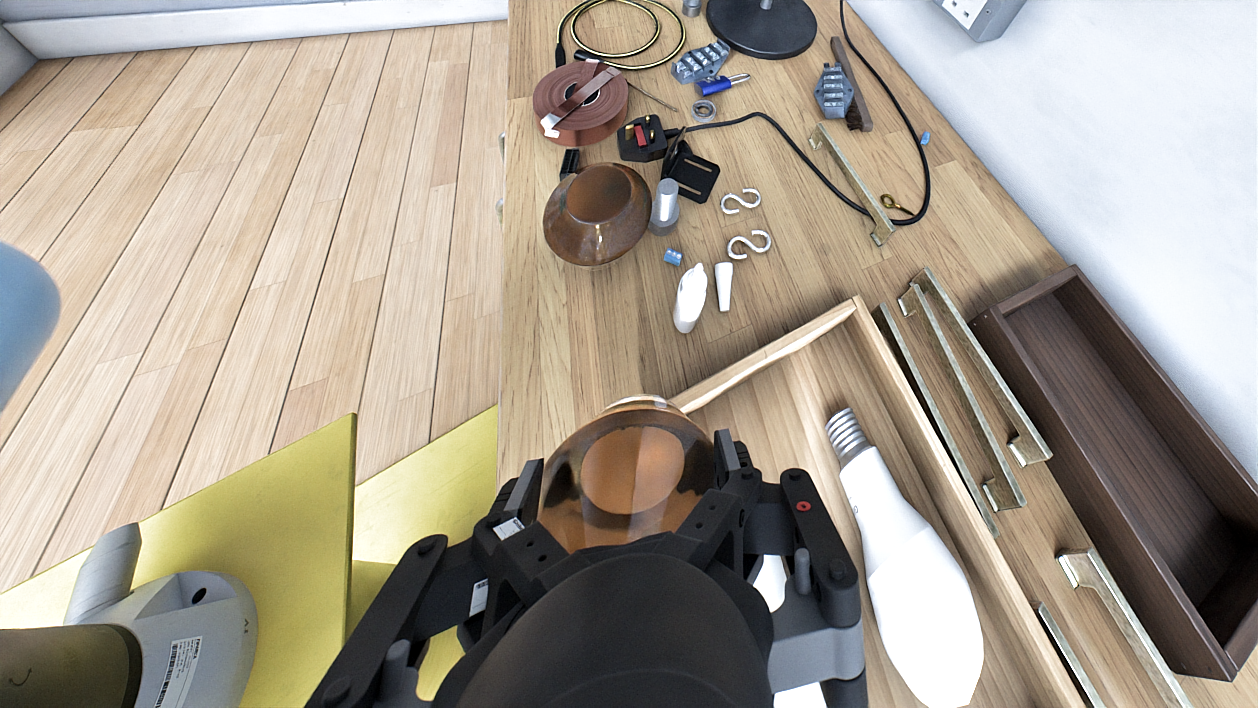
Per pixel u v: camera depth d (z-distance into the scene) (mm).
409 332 998
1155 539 331
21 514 722
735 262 426
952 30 625
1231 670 260
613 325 367
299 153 1246
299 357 930
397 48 1595
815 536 142
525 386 326
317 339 957
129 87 1288
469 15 1744
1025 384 367
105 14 1301
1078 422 379
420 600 128
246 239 1067
